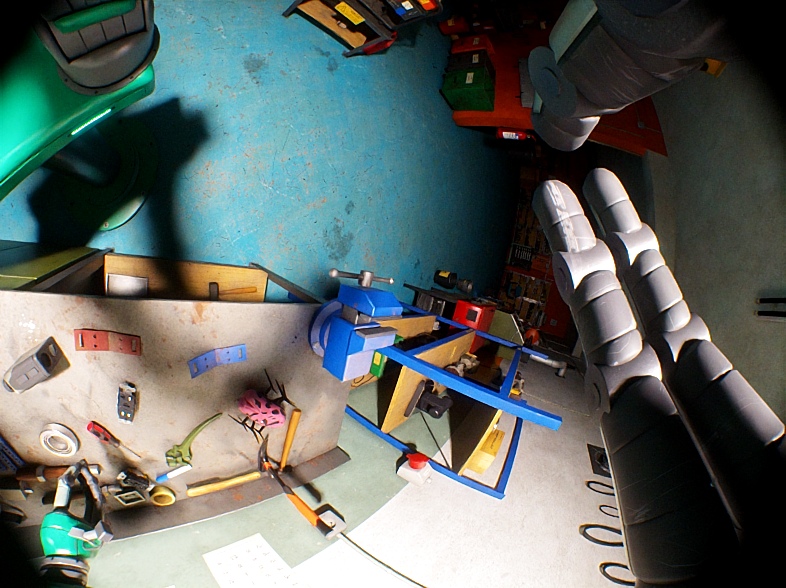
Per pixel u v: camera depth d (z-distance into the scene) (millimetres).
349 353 513
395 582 240
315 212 1443
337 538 388
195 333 330
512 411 643
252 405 396
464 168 3025
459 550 360
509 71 1792
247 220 1095
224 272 917
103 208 365
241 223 1071
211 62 476
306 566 250
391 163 1846
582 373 2476
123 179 381
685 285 648
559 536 299
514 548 318
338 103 1228
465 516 525
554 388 1934
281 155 1107
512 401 664
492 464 848
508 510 524
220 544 204
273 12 482
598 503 375
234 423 427
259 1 364
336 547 350
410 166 2057
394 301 558
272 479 532
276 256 1317
